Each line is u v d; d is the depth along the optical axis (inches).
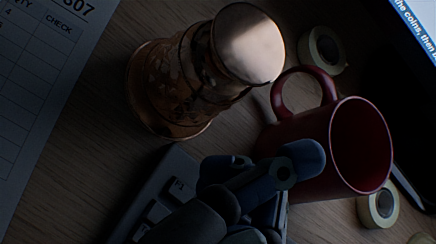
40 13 13.78
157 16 16.04
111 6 15.16
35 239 12.43
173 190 13.81
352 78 20.86
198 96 12.88
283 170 7.54
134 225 13.32
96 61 14.52
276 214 7.57
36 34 13.60
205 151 15.99
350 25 21.61
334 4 21.30
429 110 22.12
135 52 15.24
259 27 12.39
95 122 14.12
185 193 13.99
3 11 13.13
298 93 18.83
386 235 20.13
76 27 14.35
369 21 22.54
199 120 14.39
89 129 13.97
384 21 17.06
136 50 15.28
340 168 17.29
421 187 21.41
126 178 14.30
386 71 21.59
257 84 11.95
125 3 15.47
